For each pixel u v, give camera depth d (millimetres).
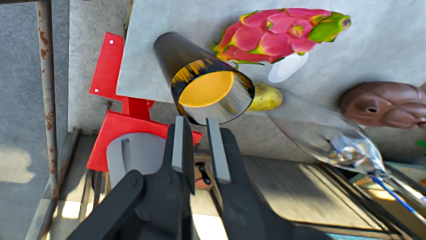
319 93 278
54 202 763
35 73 952
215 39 236
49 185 865
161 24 227
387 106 231
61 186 832
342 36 229
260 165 1205
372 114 241
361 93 248
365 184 1145
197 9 216
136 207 67
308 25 136
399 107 226
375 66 251
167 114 1083
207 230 801
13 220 2062
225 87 142
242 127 1126
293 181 1129
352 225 931
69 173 936
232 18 221
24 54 892
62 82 979
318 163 1293
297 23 140
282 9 154
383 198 1106
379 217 985
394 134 1120
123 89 285
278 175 1153
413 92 223
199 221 829
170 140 89
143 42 241
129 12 630
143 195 68
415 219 1009
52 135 546
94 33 821
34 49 876
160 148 405
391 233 927
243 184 59
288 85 272
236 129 1137
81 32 820
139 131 428
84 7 760
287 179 1135
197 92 146
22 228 2192
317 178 1184
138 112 581
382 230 933
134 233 67
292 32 144
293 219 909
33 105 1078
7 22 807
